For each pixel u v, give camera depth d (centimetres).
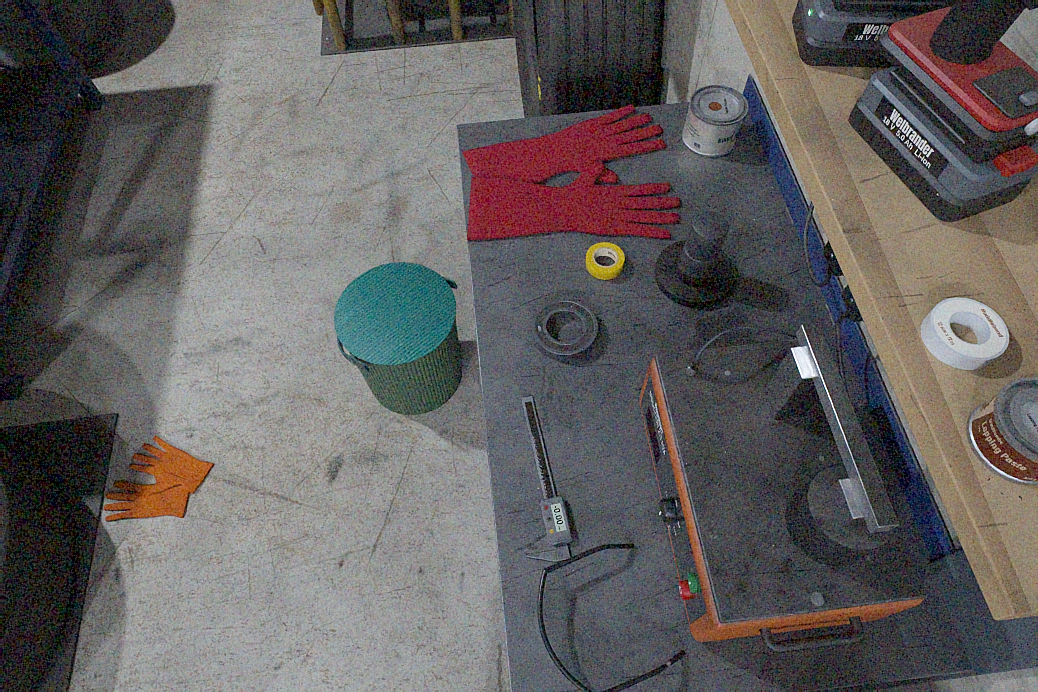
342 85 267.9
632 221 113.3
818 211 57.0
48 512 170.3
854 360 98.5
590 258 107.8
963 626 80.0
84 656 165.8
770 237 111.6
